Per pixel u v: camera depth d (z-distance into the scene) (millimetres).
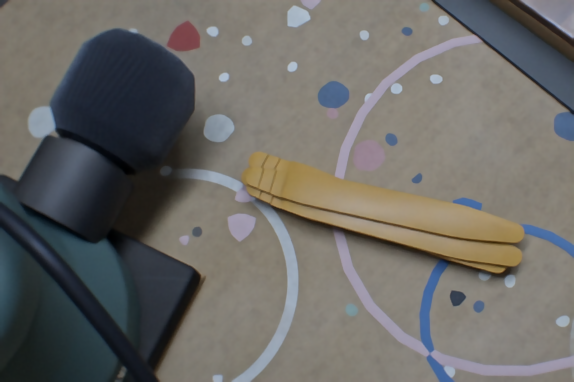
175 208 409
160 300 379
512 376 382
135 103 354
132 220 408
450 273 397
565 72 425
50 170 346
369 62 432
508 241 387
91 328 336
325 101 425
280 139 419
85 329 334
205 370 384
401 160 415
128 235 405
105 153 356
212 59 434
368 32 437
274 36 437
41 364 318
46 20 443
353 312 392
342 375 383
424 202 393
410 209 392
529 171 412
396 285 396
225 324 391
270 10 442
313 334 389
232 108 425
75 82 355
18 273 274
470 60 431
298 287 396
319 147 418
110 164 360
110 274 353
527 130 419
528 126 419
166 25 441
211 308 394
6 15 445
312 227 405
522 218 405
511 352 385
